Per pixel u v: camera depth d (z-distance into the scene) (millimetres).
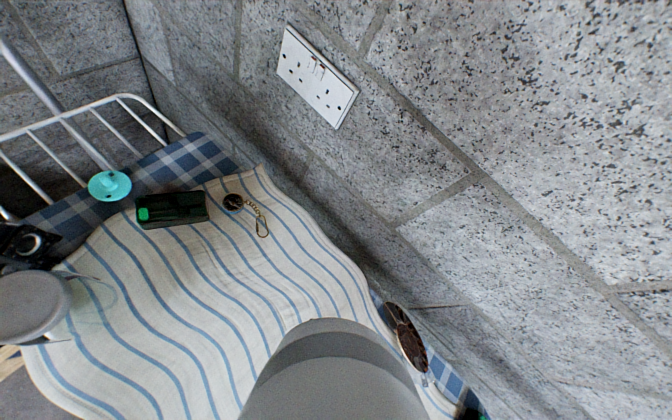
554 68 236
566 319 406
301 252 476
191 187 452
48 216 365
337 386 78
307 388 78
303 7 349
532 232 350
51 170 791
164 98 832
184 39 562
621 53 207
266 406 77
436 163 373
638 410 432
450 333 654
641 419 440
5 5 485
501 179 329
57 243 357
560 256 347
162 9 544
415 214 466
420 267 557
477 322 554
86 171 890
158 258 392
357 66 354
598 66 218
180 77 679
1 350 646
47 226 361
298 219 499
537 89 252
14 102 600
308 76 403
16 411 828
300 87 427
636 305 325
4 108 594
